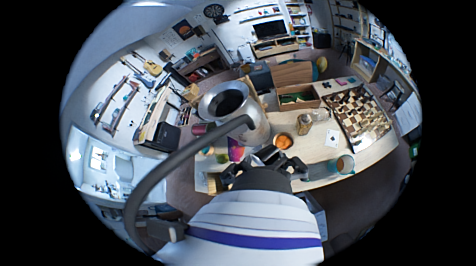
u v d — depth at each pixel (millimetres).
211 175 293
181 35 1599
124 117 1100
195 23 1382
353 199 413
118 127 962
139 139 1006
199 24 1433
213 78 2532
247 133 312
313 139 383
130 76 1205
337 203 498
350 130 308
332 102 404
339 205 469
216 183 295
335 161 240
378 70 528
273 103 554
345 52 1221
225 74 2402
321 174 298
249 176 100
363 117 292
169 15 714
